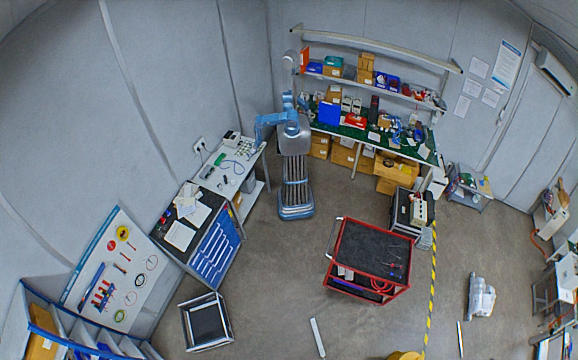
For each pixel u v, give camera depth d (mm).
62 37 637
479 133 2245
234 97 2703
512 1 779
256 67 2999
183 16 1539
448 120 2478
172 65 1640
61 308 831
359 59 2440
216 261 2103
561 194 1165
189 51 1769
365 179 3246
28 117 566
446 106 2173
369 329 1925
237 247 2563
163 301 2168
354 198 3046
